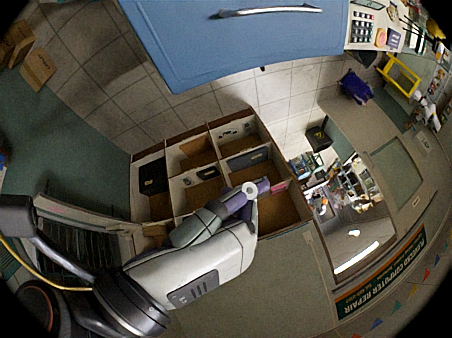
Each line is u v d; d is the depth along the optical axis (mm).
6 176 215
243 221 117
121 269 68
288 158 3058
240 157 1323
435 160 762
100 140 1225
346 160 1903
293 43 157
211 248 90
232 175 1581
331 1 90
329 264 922
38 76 395
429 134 944
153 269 69
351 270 845
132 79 950
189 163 1781
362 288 637
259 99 1512
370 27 146
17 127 326
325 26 130
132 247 1087
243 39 146
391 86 1390
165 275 68
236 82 1268
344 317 515
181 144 1582
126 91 1014
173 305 65
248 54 165
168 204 1588
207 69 172
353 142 1353
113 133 1313
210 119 1584
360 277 696
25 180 366
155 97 1166
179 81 176
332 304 678
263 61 178
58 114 731
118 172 1363
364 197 3374
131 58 807
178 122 1491
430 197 633
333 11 105
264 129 1384
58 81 624
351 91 1342
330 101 1690
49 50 378
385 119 1332
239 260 100
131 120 1273
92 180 986
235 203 123
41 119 552
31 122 455
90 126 1117
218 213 113
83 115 997
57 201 453
